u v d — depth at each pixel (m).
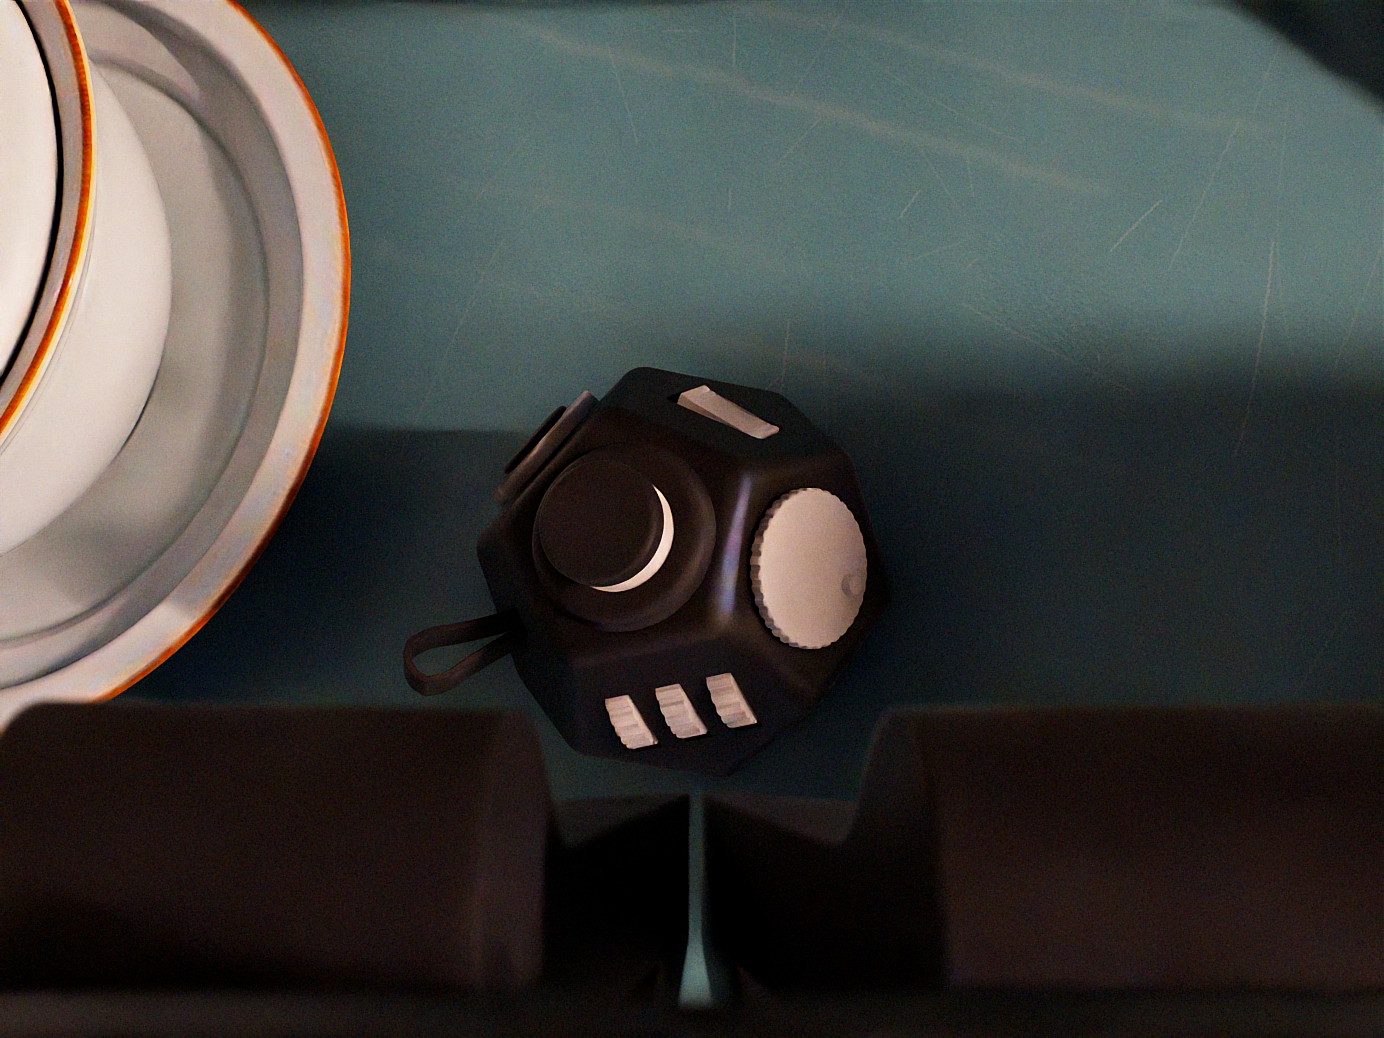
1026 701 0.300
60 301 0.278
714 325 0.325
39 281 0.283
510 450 0.331
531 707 0.322
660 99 0.335
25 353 0.279
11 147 0.283
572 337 0.331
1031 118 0.316
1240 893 0.085
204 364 0.340
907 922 0.091
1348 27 0.305
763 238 0.325
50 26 0.288
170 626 0.321
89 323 0.295
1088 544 0.302
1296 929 0.085
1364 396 0.294
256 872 0.085
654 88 0.336
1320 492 0.294
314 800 0.087
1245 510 0.296
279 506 0.319
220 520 0.327
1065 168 0.313
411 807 0.087
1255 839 0.086
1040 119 0.316
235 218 0.342
